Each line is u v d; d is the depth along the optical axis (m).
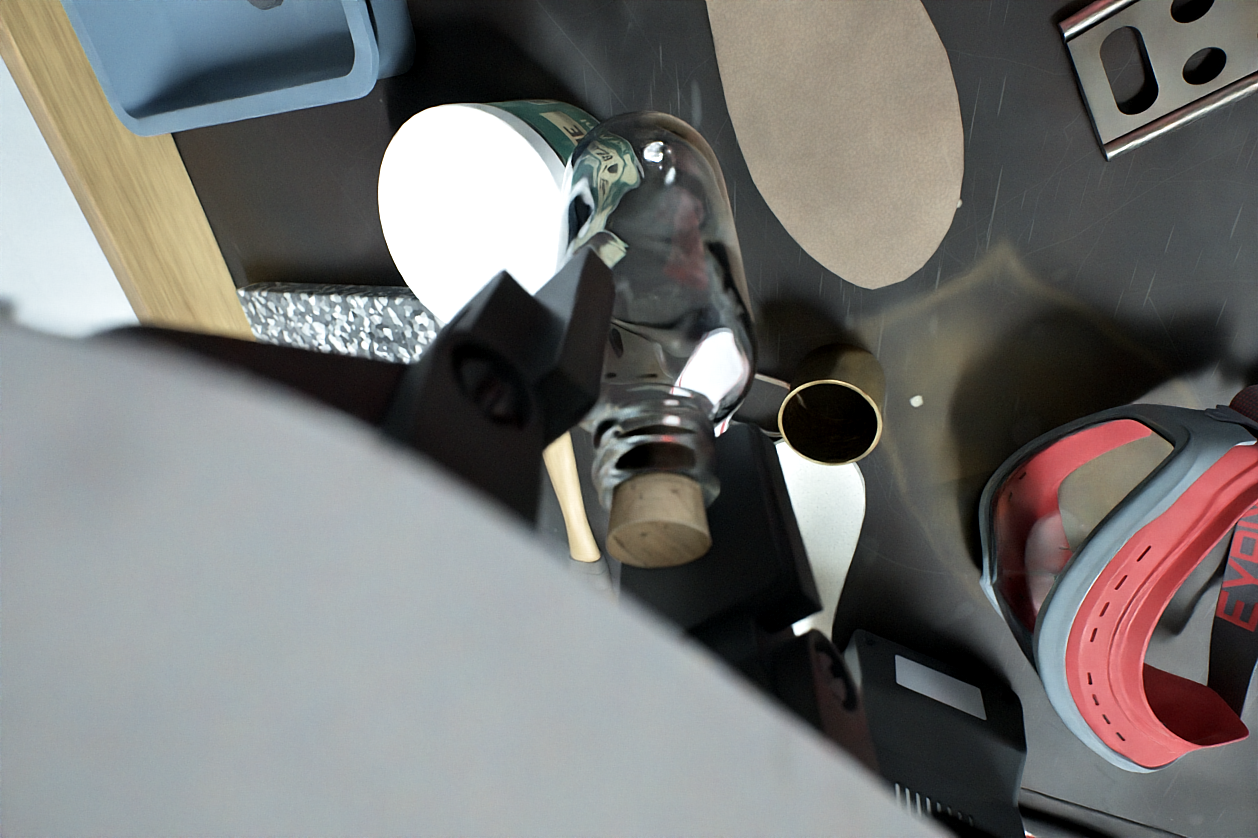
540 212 0.217
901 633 0.333
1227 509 0.187
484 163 0.217
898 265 0.239
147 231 0.363
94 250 0.368
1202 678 0.277
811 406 0.288
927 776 0.280
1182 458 0.183
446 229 0.237
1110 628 0.207
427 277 0.253
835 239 0.244
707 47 0.232
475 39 0.266
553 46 0.254
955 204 0.221
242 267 0.404
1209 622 0.263
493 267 0.237
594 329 0.070
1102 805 0.336
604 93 0.256
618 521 0.082
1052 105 0.200
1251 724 0.278
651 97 0.249
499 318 0.070
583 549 0.387
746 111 0.234
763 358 0.286
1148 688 0.266
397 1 0.261
